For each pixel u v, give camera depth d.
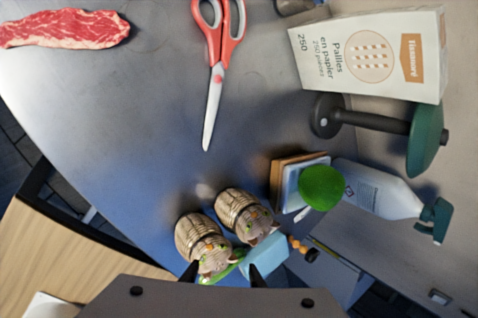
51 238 0.268
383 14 0.198
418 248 0.543
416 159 0.252
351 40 0.251
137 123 0.248
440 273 0.499
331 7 0.360
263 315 0.081
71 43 0.181
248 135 0.338
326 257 1.232
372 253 0.787
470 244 0.365
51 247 0.270
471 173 0.303
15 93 0.169
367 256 0.834
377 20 0.208
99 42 0.195
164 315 0.076
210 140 0.306
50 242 0.268
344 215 0.794
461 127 0.285
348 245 0.917
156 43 0.234
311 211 0.493
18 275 0.243
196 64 0.266
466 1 0.184
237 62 0.295
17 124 0.773
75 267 0.297
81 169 0.227
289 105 0.367
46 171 0.362
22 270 0.247
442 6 0.165
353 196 0.442
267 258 0.392
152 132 0.260
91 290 0.319
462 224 0.367
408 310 1.709
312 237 1.221
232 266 0.357
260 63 0.315
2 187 0.780
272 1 0.296
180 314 0.078
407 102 0.357
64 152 0.212
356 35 0.241
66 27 0.172
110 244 0.335
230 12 0.258
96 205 0.245
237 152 0.336
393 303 1.860
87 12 0.180
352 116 0.371
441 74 0.190
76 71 0.199
